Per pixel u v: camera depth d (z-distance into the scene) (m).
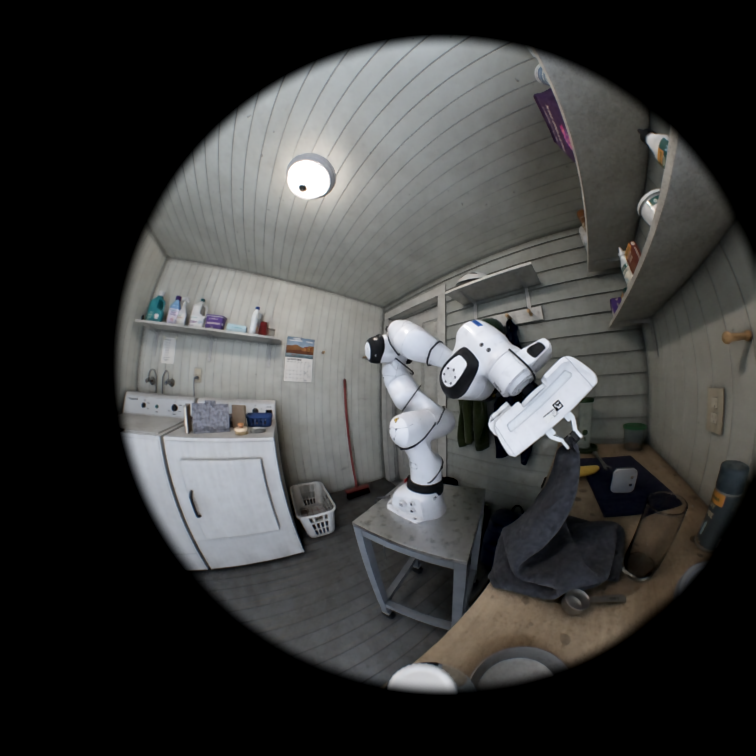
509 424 0.290
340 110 0.190
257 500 0.501
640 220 0.305
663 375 0.406
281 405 1.227
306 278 1.324
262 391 1.101
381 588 0.367
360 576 0.565
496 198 0.710
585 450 0.627
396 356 0.655
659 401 0.433
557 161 0.410
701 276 0.133
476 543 0.595
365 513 0.466
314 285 1.471
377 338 0.602
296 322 1.380
